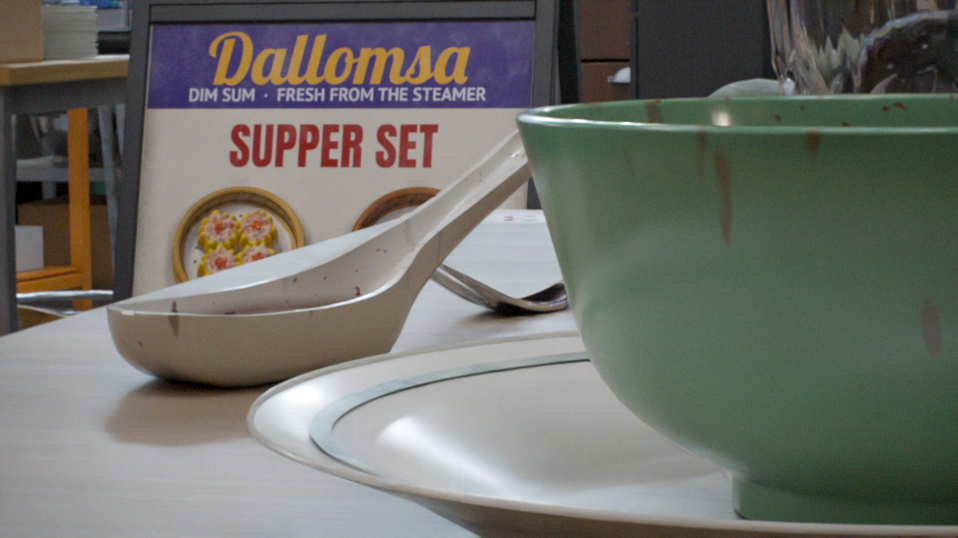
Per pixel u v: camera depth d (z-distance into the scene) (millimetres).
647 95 4711
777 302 320
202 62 3237
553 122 339
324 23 3204
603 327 346
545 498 379
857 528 274
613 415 415
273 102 3205
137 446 451
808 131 309
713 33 4668
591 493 382
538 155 349
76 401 504
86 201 5989
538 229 878
